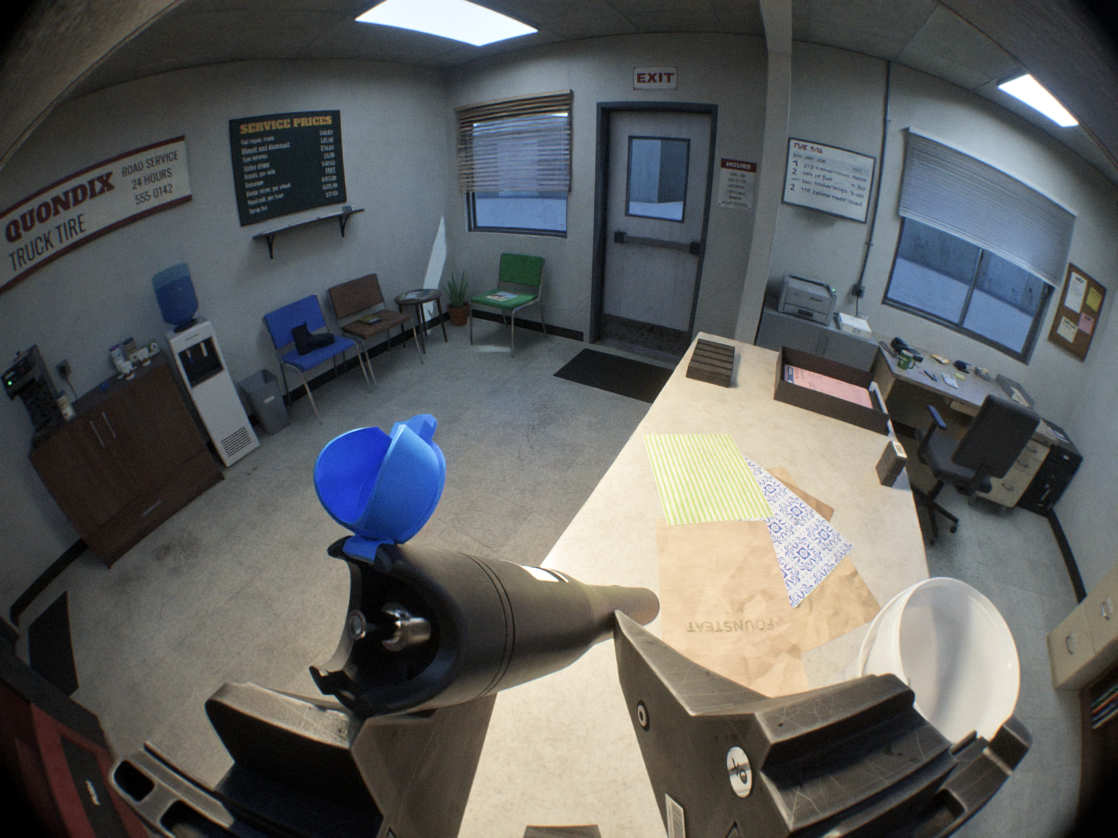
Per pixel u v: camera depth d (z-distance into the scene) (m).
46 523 0.928
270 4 0.886
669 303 3.194
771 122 1.445
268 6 0.896
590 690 0.384
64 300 0.952
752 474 0.683
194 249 1.703
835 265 2.209
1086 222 0.716
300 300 2.519
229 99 1.443
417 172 3.127
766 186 1.636
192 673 0.954
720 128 2.152
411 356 3.424
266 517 1.777
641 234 3.013
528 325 3.898
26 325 0.721
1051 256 1.069
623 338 3.593
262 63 1.489
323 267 2.675
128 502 1.337
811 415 0.857
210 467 1.862
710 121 2.264
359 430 0.053
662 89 2.180
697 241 2.807
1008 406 1.015
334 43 1.661
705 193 2.580
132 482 1.361
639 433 0.802
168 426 1.556
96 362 1.258
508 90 2.704
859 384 0.974
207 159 1.527
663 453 0.746
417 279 3.611
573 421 2.589
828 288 2.192
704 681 0.064
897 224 1.813
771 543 0.547
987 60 0.578
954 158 1.327
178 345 1.585
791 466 0.705
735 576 0.505
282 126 1.876
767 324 2.293
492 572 0.060
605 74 2.297
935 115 1.258
